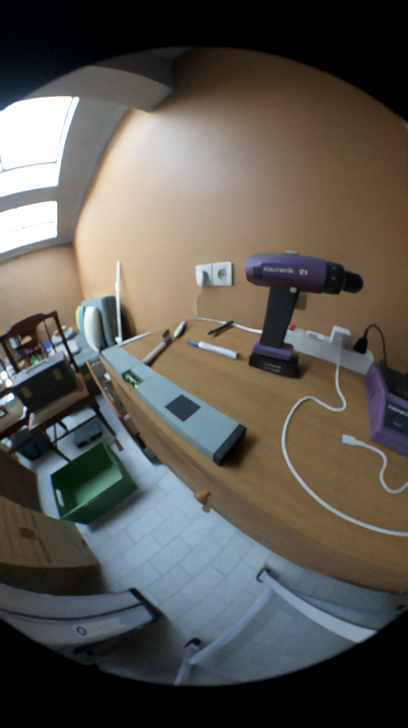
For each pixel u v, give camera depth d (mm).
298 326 397
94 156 445
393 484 61
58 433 950
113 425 1061
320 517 74
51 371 613
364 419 144
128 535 443
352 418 152
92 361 1154
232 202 319
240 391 234
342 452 120
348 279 132
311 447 137
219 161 242
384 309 199
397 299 164
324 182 142
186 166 303
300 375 250
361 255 188
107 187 620
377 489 69
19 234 1097
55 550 187
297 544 93
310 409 184
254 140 145
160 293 791
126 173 458
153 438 321
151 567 322
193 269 565
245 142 160
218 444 141
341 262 232
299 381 237
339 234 199
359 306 247
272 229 303
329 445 132
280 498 101
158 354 362
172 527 499
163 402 197
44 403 610
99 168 544
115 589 194
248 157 195
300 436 153
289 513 87
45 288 2121
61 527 324
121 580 241
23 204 520
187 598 203
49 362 636
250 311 491
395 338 198
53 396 647
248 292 461
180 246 544
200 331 470
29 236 1265
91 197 833
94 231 1080
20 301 1793
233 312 541
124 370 272
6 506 158
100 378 1097
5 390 644
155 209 509
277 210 262
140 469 772
